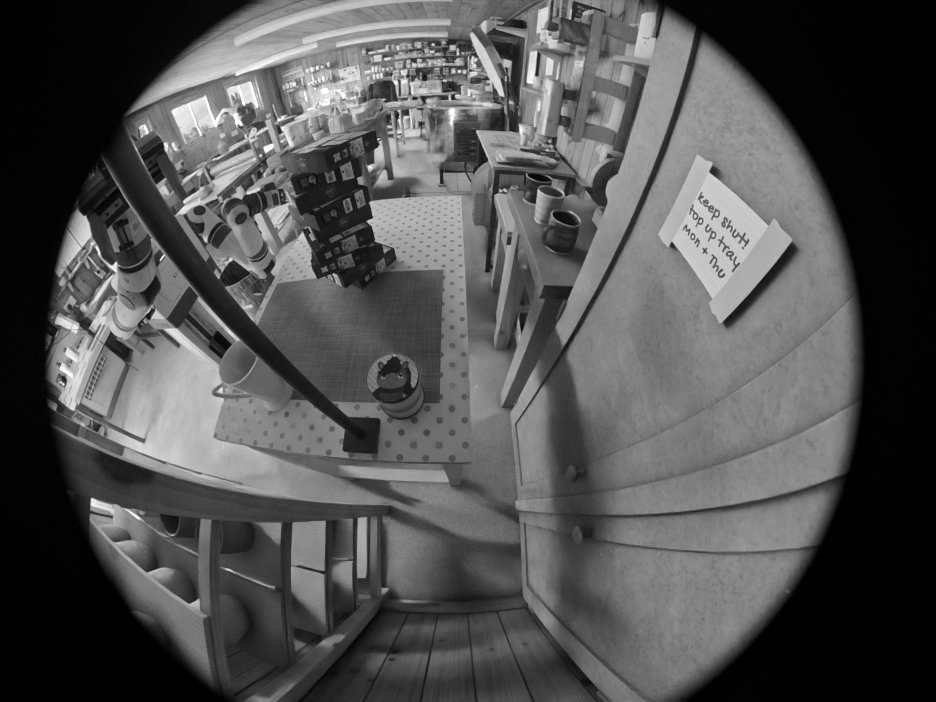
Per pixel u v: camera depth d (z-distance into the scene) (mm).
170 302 507
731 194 122
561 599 465
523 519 872
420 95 3527
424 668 372
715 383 180
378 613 693
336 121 1326
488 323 1540
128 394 1260
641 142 216
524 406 917
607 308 389
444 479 911
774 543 75
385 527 998
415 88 3405
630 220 286
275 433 420
